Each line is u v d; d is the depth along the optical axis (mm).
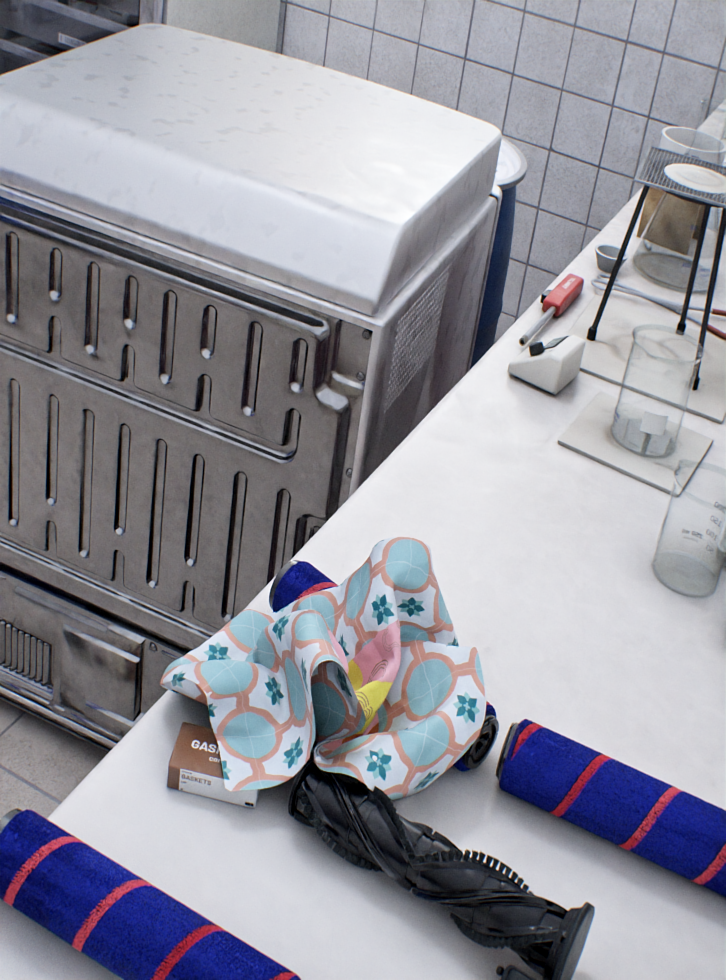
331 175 1801
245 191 1737
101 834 883
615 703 1085
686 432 1497
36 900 789
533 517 1303
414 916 869
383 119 2052
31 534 2087
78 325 1882
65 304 1877
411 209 1743
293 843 904
